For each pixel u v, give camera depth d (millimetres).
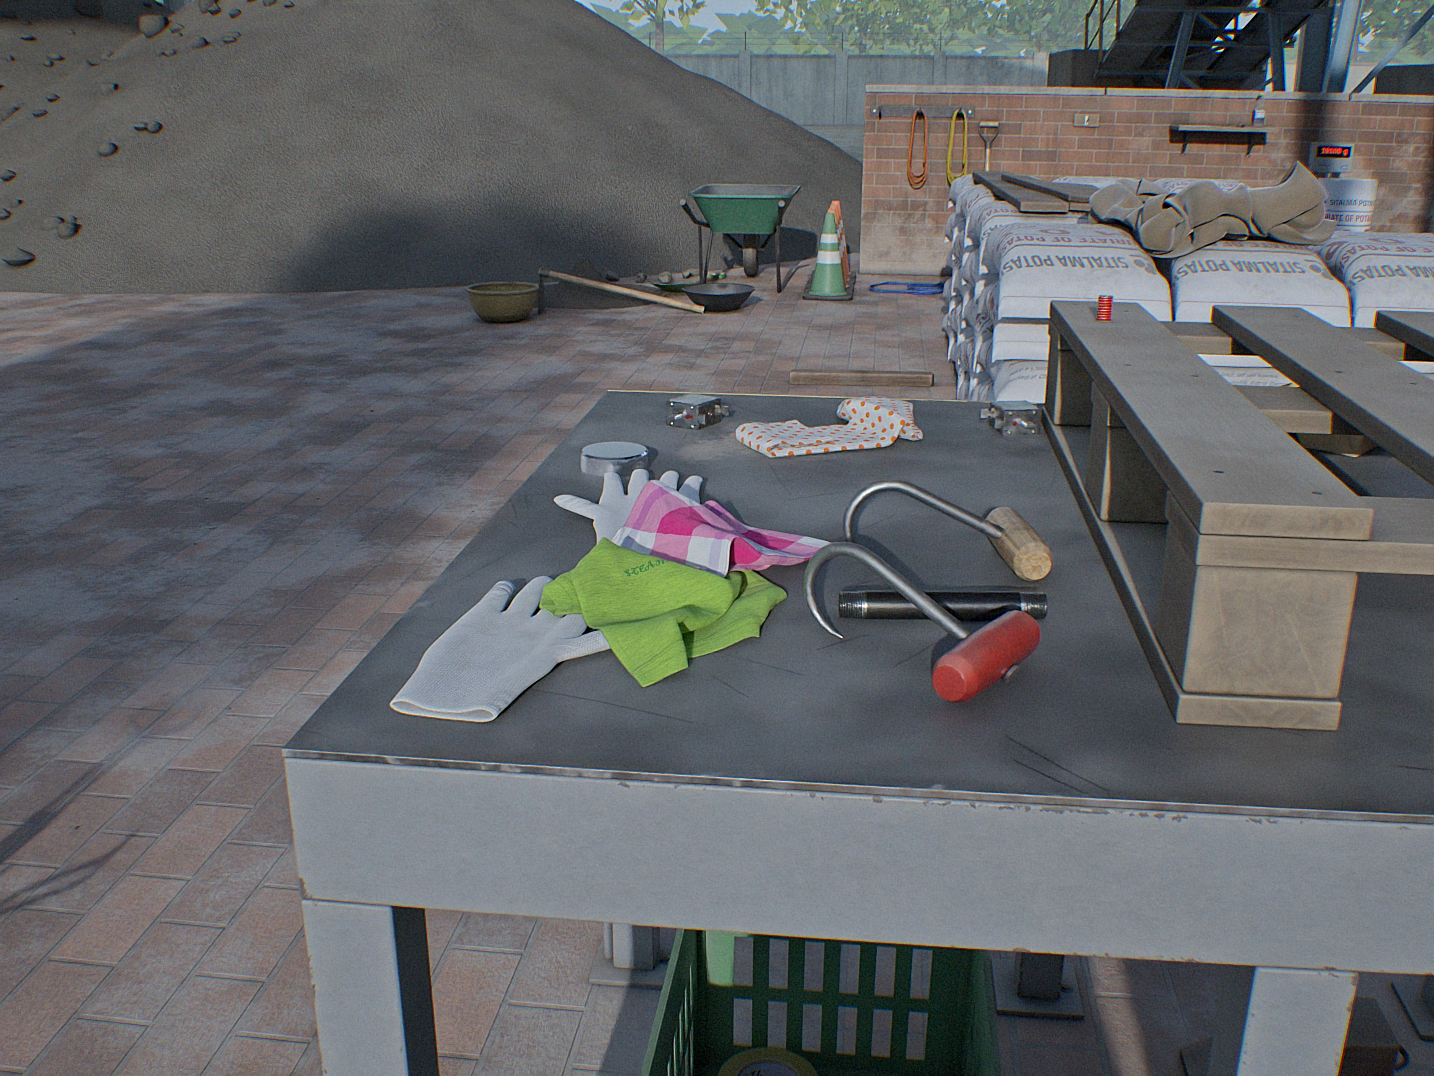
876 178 9029
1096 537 1163
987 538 1182
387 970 846
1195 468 862
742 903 799
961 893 779
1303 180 3677
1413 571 789
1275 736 821
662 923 810
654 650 912
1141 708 859
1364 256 3677
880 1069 1742
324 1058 875
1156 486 1146
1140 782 767
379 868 822
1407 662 927
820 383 5818
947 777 773
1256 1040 788
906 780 770
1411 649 949
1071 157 8837
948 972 1683
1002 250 3845
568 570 1101
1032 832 761
